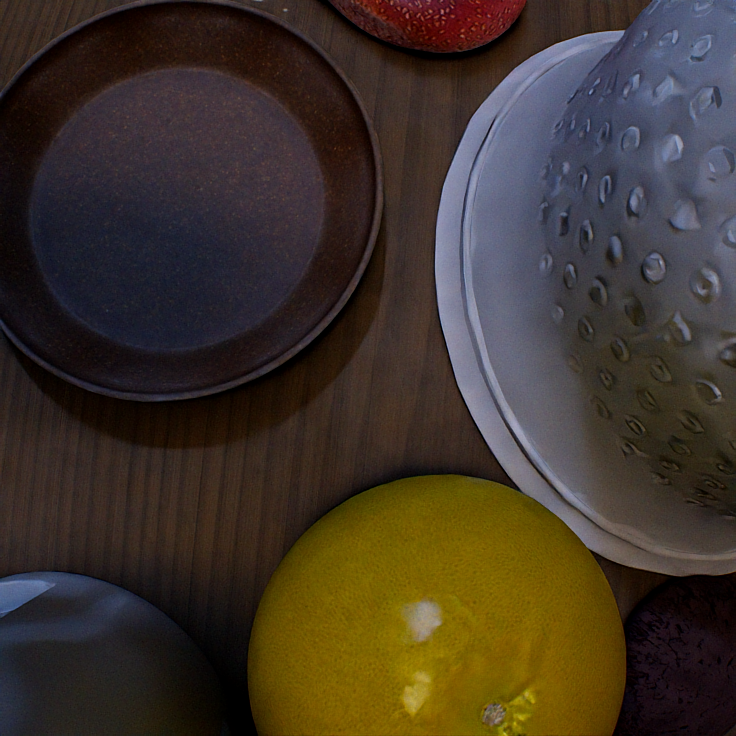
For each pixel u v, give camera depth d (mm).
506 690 126
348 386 222
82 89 217
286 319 212
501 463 223
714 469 154
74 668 131
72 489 206
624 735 205
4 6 226
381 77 240
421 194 235
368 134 209
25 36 225
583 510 215
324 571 145
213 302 216
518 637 129
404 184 235
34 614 151
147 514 208
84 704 118
